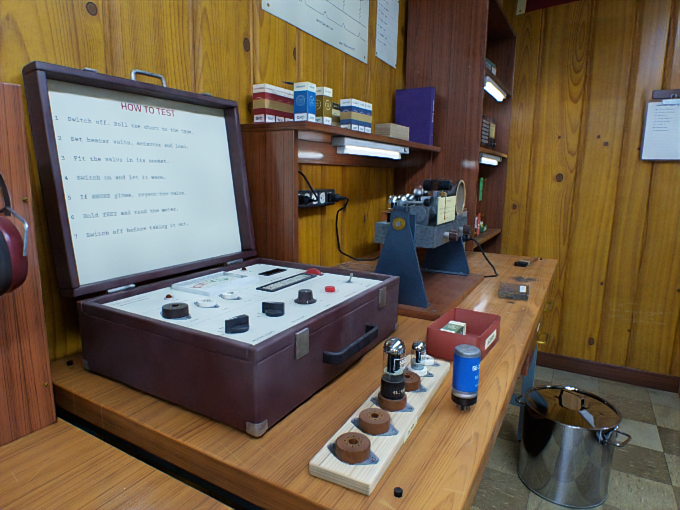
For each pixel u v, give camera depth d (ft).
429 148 5.742
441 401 2.044
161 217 2.828
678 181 6.992
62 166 2.299
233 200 3.405
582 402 4.958
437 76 6.125
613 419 4.788
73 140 2.354
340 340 2.223
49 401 1.953
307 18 4.248
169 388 1.933
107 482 1.608
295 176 3.403
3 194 1.582
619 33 7.087
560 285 8.105
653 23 6.843
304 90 3.435
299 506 1.444
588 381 7.830
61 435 1.890
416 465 1.587
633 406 6.964
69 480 1.612
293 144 3.345
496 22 6.979
